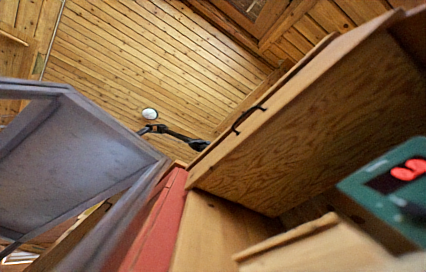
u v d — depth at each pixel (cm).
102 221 23.7
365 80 28.6
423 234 16.1
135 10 130.6
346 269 15.1
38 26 126.1
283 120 32.8
